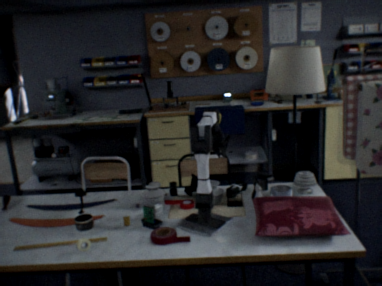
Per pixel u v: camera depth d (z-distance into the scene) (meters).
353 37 4.547
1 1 3.174
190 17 4.530
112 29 4.616
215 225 1.943
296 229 1.772
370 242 3.247
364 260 3.011
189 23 4.547
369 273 2.854
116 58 4.534
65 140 4.974
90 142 4.972
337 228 1.755
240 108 4.158
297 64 2.485
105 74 4.731
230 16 4.516
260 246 1.780
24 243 1.944
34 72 4.768
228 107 4.269
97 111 4.770
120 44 4.657
